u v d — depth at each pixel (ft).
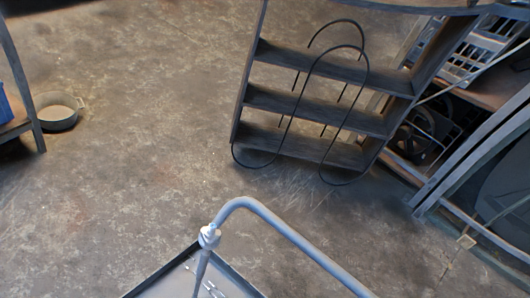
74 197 6.323
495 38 6.192
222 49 9.428
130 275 5.780
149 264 5.935
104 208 6.318
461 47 6.261
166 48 9.027
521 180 6.542
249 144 6.907
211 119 7.930
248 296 2.677
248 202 2.561
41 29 8.522
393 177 8.055
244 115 8.189
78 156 6.789
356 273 6.560
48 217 6.040
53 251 5.755
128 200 6.489
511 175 6.574
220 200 6.857
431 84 7.188
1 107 5.630
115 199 6.451
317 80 9.465
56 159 6.669
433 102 7.733
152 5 9.948
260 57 5.445
